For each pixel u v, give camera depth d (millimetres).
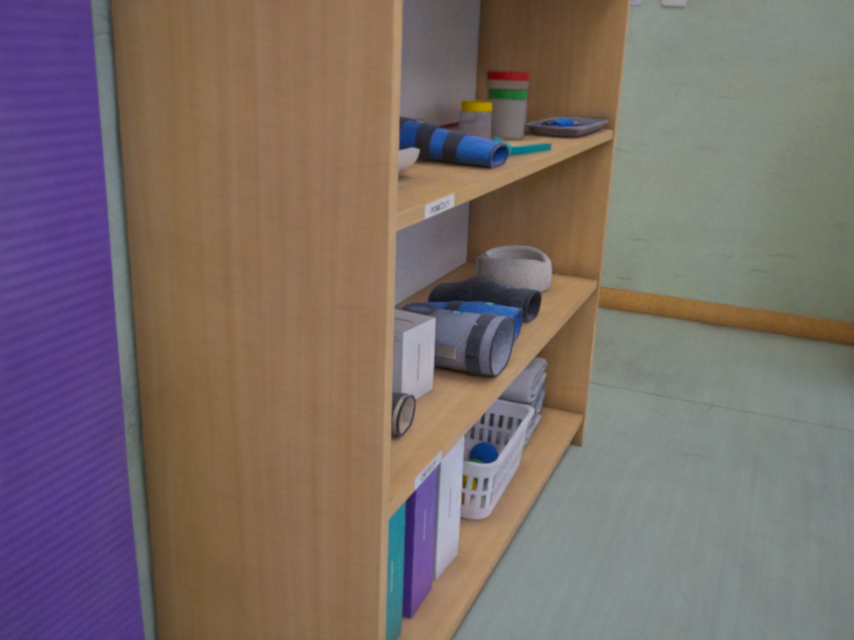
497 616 1504
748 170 2971
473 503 1689
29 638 850
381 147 851
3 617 814
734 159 2979
